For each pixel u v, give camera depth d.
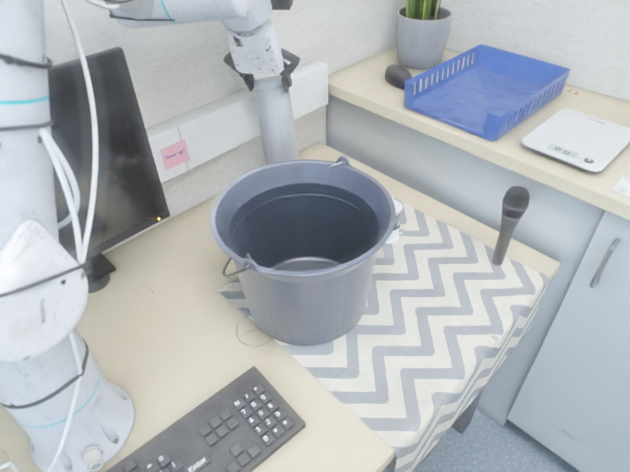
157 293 0.989
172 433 0.742
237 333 0.909
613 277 0.977
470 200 1.174
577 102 1.183
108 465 0.726
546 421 1.331
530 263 1.032
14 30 0.384
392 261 1.044
